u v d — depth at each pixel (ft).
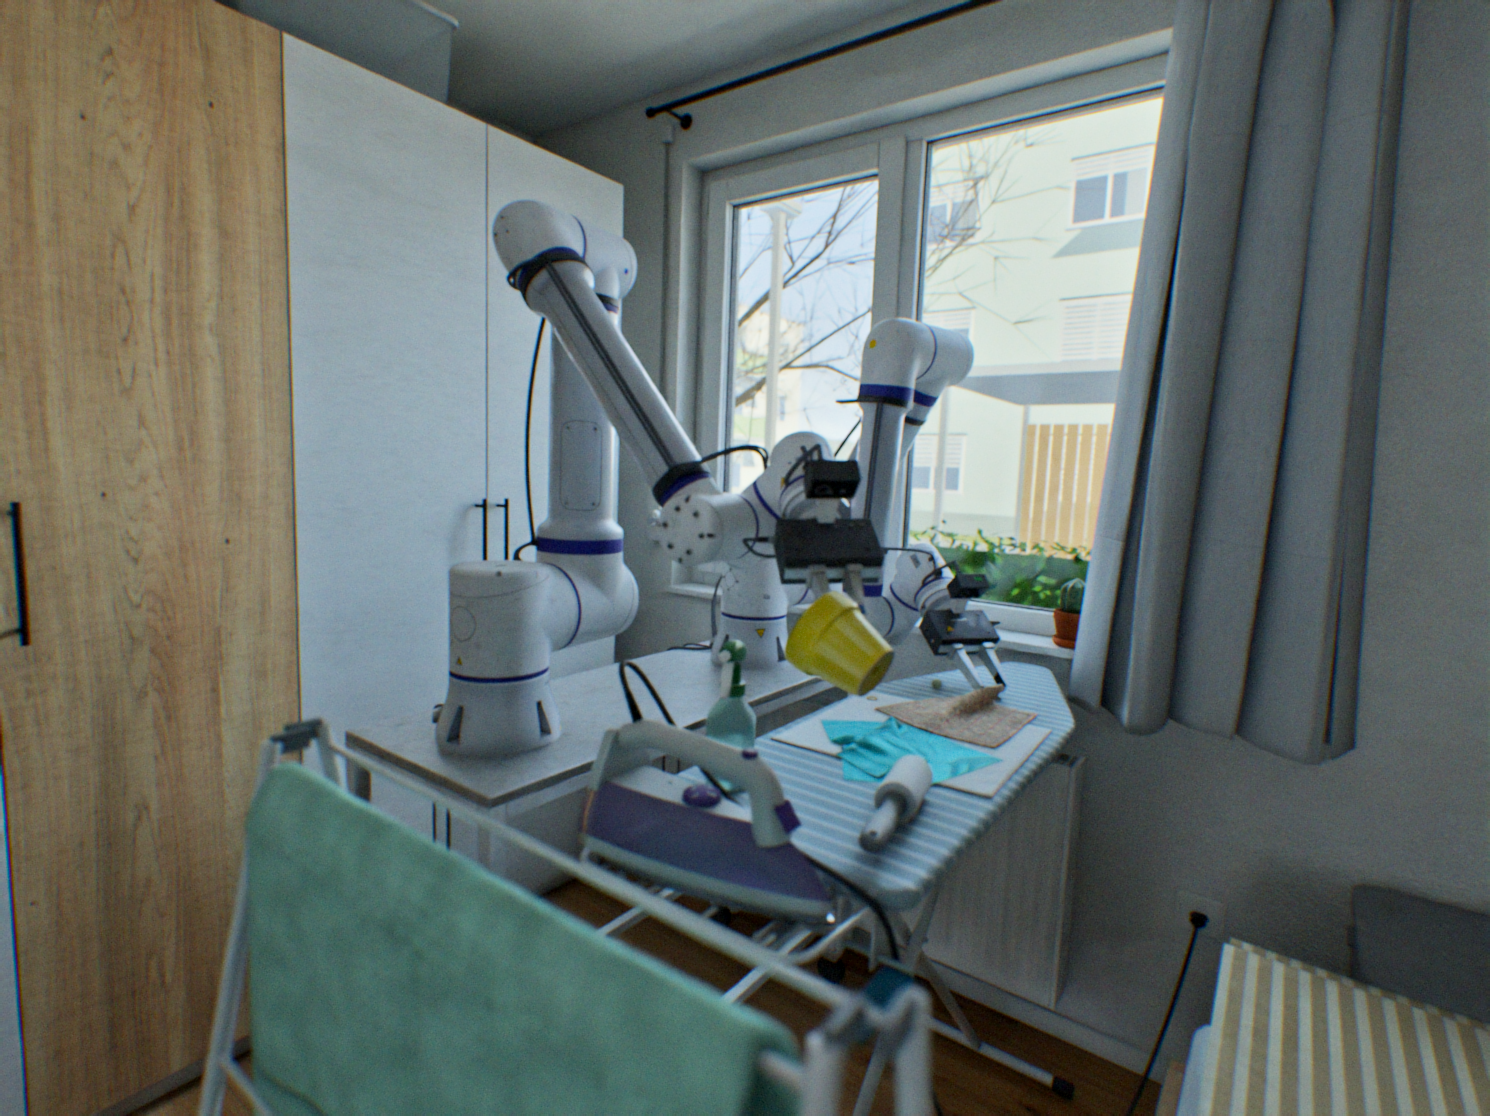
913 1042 1.134
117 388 4.338
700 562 3.420
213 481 4.762
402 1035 1.610
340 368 5.314
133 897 4.633
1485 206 4.182
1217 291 4.498
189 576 4.708
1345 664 4.443
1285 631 4.466
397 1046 1.621
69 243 4.114
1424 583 4.436
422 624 6.002
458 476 6.132
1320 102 4.257
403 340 5.658
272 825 1.878
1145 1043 5.501
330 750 2.214
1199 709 4.759
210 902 4.977
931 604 5.142
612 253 4.324
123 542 4.427
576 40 6.710
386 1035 1.626
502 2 6.196
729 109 7.104
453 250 5.910
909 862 2.676
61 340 4.126
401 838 1.644
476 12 6.348
